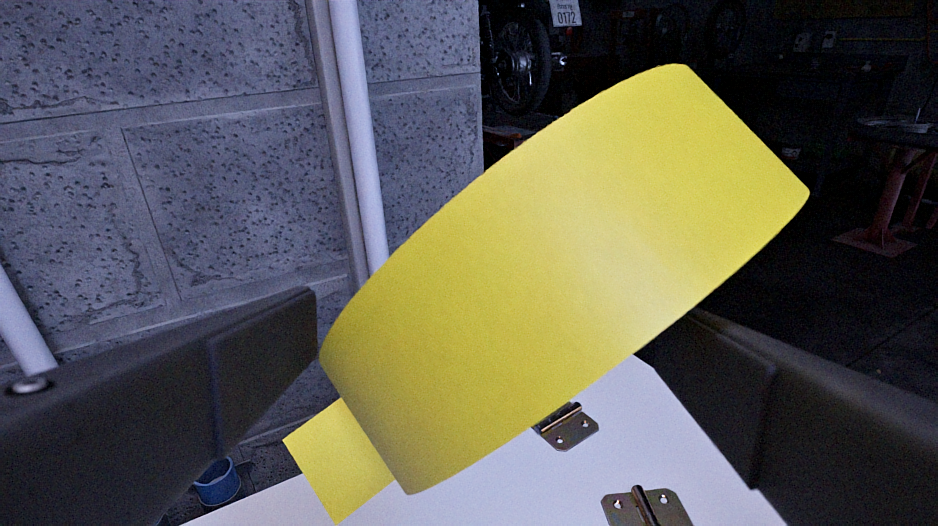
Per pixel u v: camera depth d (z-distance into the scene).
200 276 0.523
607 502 0.423
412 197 0.612
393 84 0.550
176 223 0.493
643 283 0.069
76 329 0.487
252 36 0.464
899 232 2.877
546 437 0.495
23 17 0.381
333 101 0.493
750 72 3.723
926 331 1.984
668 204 0.072
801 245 2.791
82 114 0.425
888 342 1.934
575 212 0.071
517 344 0.071
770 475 0.058
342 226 0.581
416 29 0.536
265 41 0.471
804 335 2.010
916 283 2.337
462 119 0.604
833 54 3.747
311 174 0.541
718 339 0.071
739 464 0.064
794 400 0.054
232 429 0.067
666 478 0.445
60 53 0.400
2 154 0.406
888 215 2.659
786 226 3.052
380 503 0.437
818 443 0.050
